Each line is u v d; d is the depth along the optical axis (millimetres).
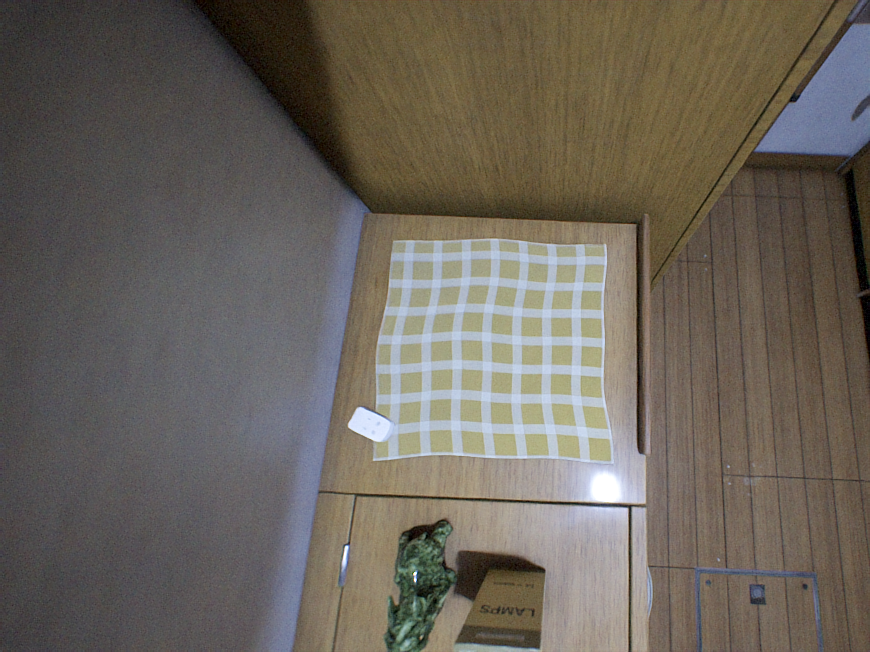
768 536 1075
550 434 377
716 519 1083
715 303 1219
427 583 308
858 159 1226
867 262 1173
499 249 418
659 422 1138
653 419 1140
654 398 1153
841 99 1051
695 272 1241
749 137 318
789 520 1084
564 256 417
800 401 1156
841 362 1183
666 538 1071
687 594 1042
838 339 1198
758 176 1319
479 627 243
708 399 1154
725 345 1191
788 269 1247
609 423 380
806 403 1155
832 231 1277
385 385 386
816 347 1192
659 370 1172
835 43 822
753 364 1179
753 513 1087
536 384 388
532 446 374
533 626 249
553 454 373
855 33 880
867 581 1053
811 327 1206
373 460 370
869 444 1131
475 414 381
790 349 1190
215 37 248
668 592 1042
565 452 374
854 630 1027
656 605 1035
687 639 1019
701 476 1107
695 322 1205
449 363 391
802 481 1107
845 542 1073
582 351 395
